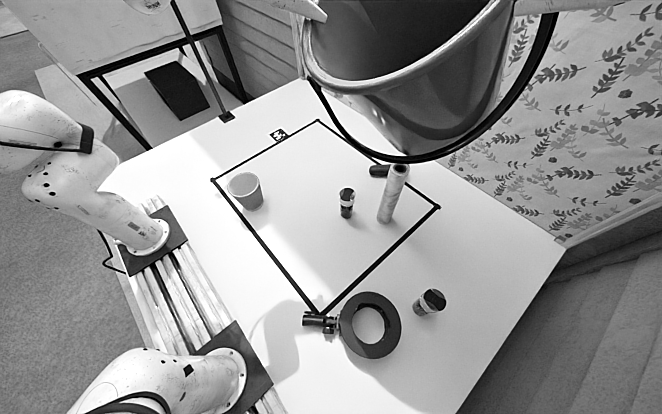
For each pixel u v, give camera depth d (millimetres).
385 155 391
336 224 780
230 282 689
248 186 817
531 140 627
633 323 504
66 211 497
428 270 687
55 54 1193
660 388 378
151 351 313
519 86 337
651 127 459
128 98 2232
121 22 1283
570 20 459
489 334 594
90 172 505
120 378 273
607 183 559
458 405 523
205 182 900
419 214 789
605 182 561
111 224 576
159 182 909
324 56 350
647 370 410
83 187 496
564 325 678
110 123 2437
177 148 1009
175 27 1438
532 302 922
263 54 1643
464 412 752
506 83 596
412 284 667
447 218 777
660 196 491
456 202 810
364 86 251
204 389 385
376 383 549
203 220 808
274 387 552
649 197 517
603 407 429
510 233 740
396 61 476
